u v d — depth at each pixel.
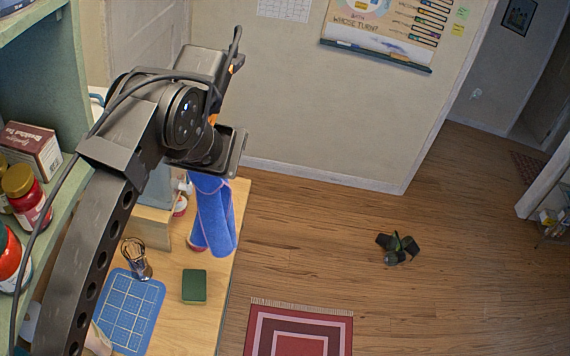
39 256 0.400
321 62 1.884
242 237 2.062
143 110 0.251
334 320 1.762
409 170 2.386
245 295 1.791
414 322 1.812
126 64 1.116
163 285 0.832
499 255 2.286
